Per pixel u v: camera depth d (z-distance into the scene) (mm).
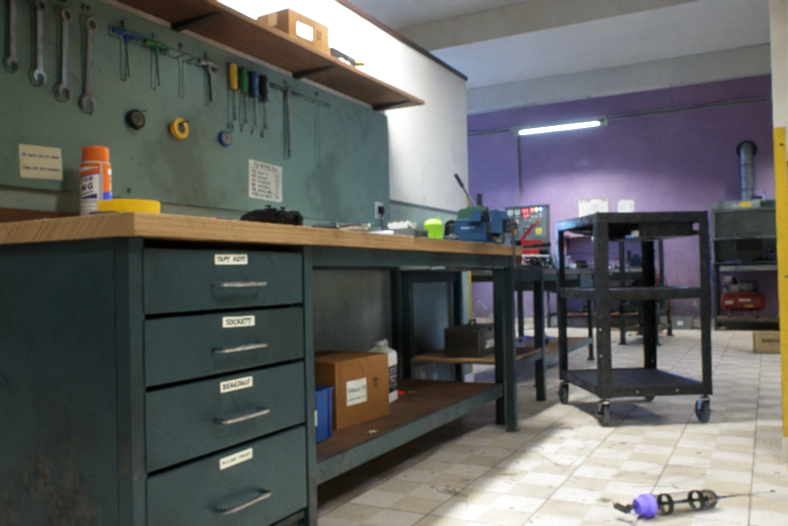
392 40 3904
